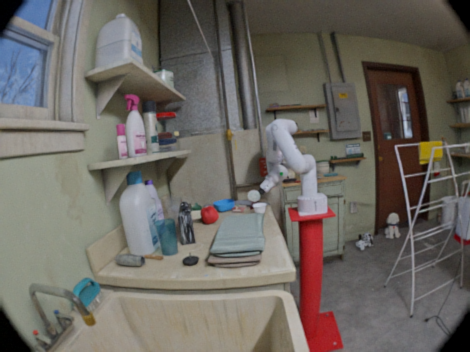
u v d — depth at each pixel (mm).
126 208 779
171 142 1254
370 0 1518
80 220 644
